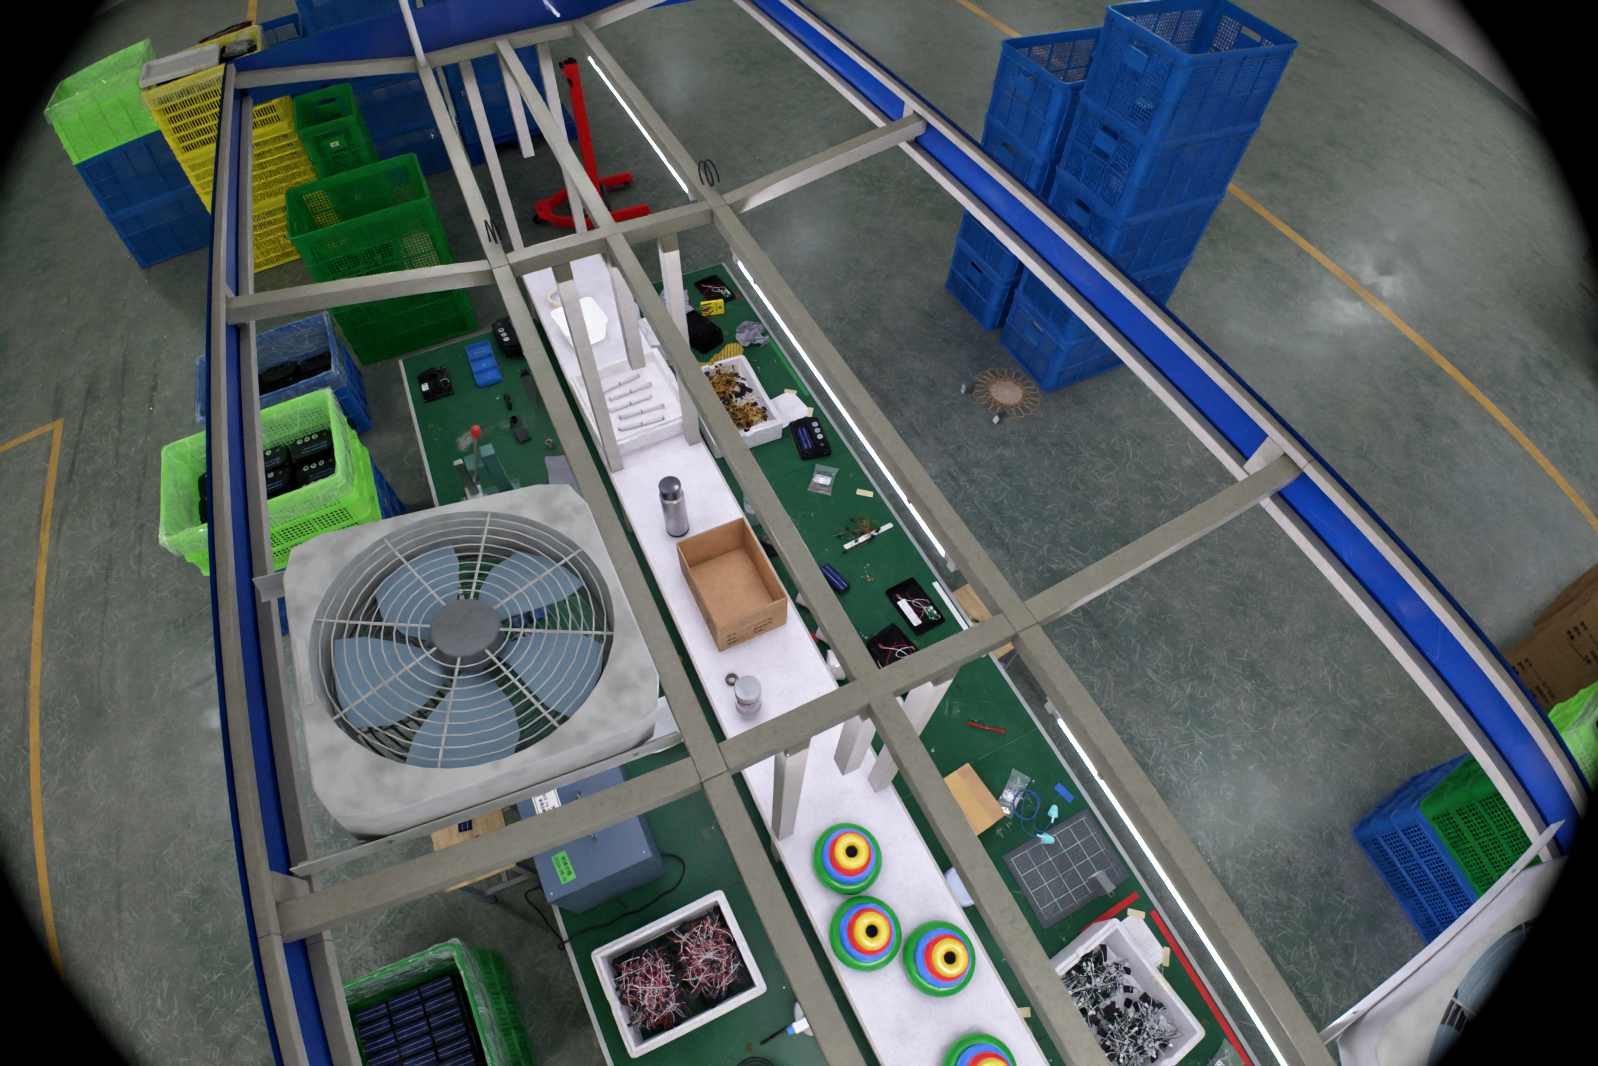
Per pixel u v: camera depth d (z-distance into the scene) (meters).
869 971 1.538
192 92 3.595
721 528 2.020
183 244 4.734
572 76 4.105
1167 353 1.380
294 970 0.795
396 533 1.067
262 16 7.049
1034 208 1.531
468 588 2.464
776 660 1.966
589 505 1.240
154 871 2.561
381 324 3.911
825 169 1.761
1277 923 2.560
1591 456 3.919
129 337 4.213
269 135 3.951
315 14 3.995
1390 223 5.163
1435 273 4.840
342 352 3.738
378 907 0.832
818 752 1.834
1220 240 4.886
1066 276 1.554
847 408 1.410
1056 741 2.962
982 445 3.813
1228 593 3.352
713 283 3.341
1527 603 3.329
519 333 1.467
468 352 3.074
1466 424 4.008
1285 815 2.787
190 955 2.405
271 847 0.872
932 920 1.624
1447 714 1.041
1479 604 3.326
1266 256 4.811
